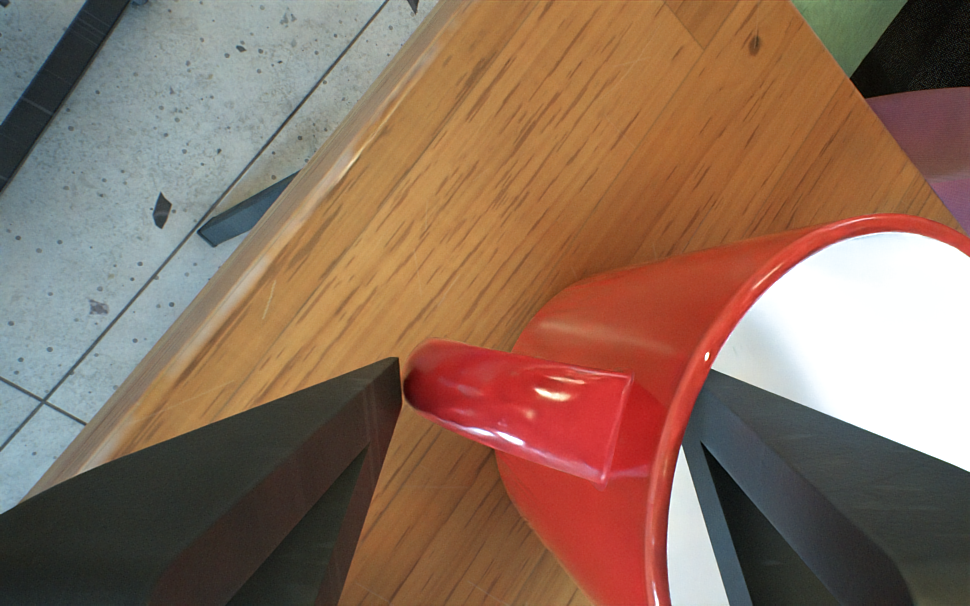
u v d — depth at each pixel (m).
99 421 0.187
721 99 0.229
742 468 0.111
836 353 0.200
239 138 0.866
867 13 0.365
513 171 0.200
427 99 0.189
